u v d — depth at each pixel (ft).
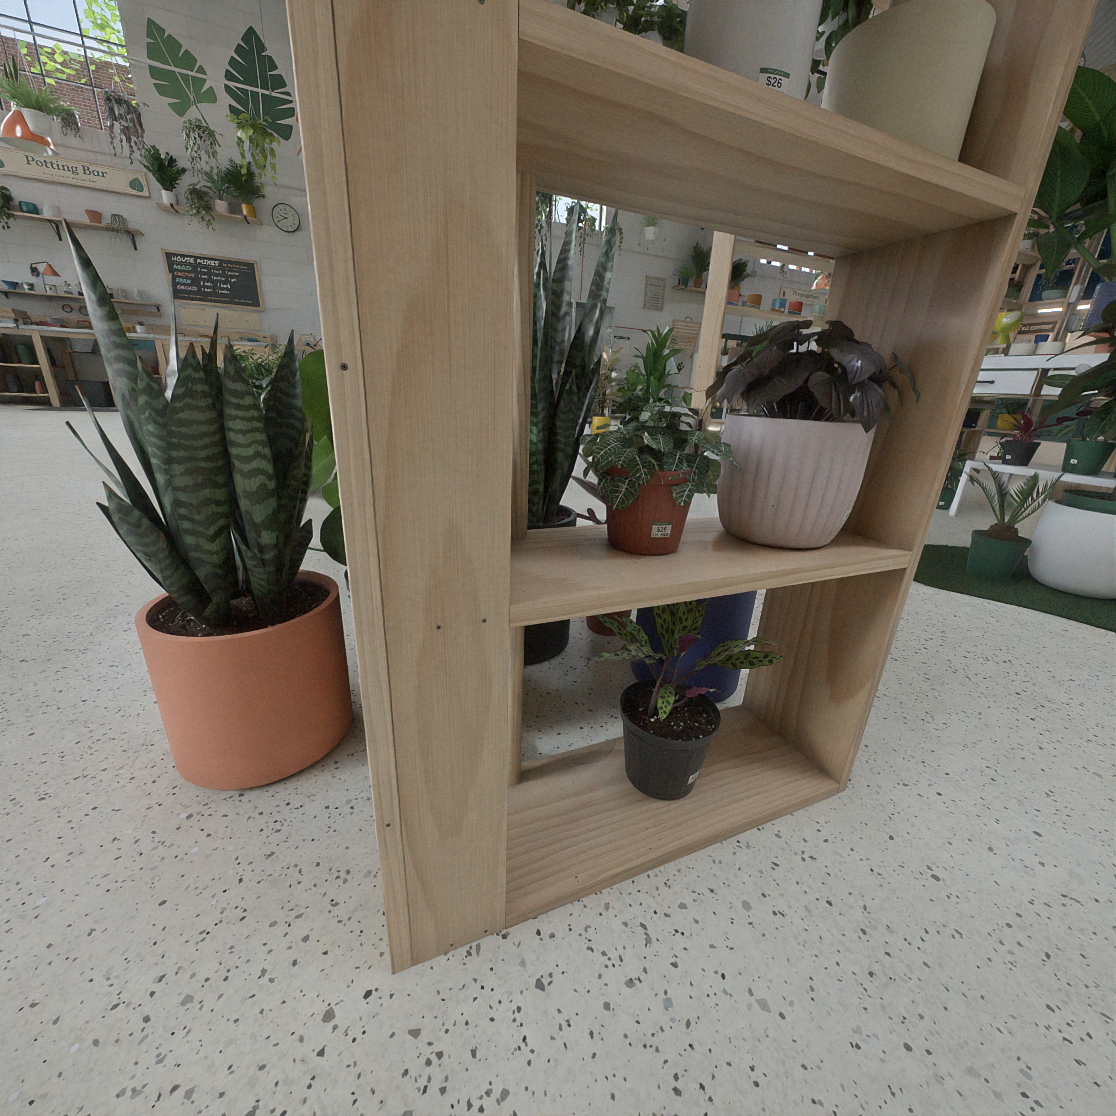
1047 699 2.967
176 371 1.732
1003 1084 1.258
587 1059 1.264
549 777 2.094
